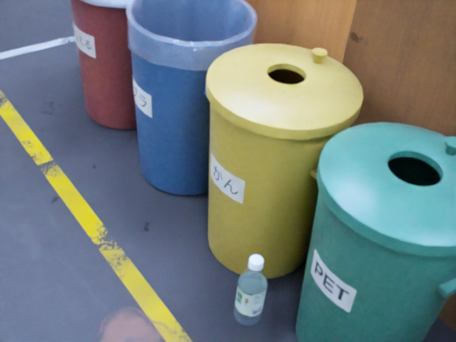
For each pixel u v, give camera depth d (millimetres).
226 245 1510
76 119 1995
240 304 1402
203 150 1649
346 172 1083
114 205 1710
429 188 1057
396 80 1366
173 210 1715
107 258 1562
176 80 1485
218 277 1547
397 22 1310
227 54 1382
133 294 1484
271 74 1487
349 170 1086
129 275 1527
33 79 2149
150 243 1614
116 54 1771
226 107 1235
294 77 1486
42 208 1677
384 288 1094
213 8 1680
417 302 1116
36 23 2452
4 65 2200
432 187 1060
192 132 1596
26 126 1943
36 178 1766
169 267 1558
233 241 1482
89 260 1553
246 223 1418
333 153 1134
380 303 1124
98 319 1422
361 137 1164
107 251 1580
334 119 1229
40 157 1836
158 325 1423
